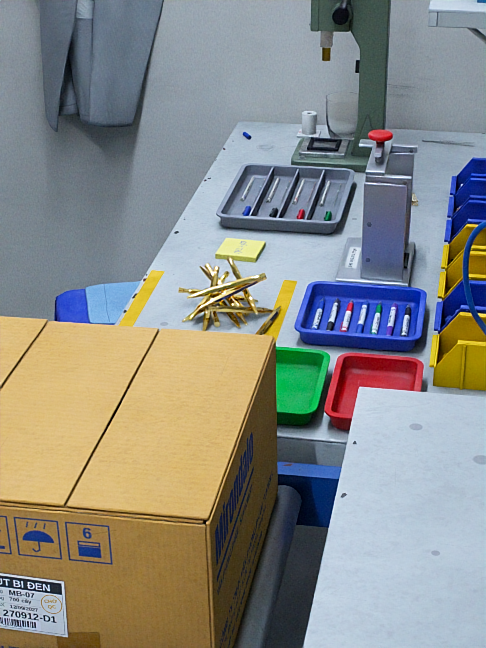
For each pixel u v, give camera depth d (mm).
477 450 954
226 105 3030
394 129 2941
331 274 2231
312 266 2262
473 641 765
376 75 2644
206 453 1349
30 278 3352
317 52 2929
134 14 2942
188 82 3022
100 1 2847
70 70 2962
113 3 2866
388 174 2249
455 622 781
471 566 830
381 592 807
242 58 2970
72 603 1326
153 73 3028
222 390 1468
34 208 3254
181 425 1401
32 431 1398
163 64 3013
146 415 1422
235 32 2944
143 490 1290
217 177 2670
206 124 3061
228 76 2996
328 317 2073
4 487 1301
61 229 3267
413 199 2517
